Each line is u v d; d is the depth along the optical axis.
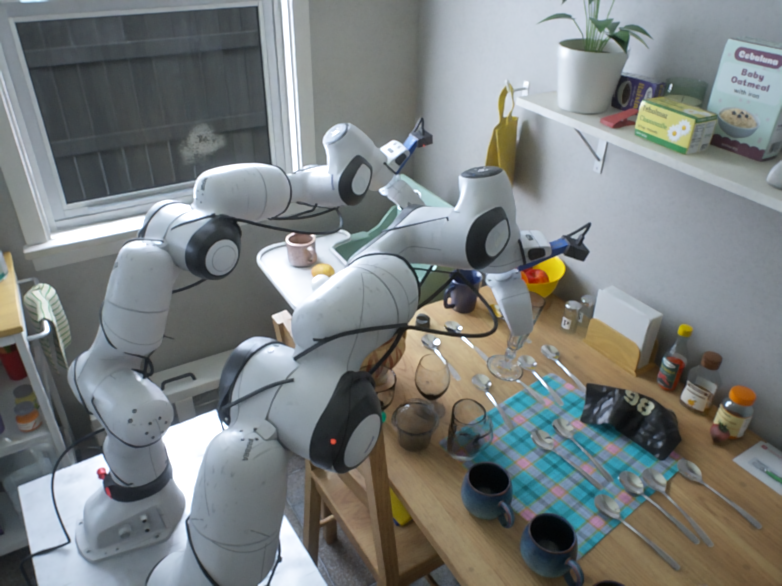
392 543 1.316
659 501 1.218
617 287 1.634
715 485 1.253
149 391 1.139
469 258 0.963
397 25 2.054
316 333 0.734
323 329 0.731
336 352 0.739
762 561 1.113
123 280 1.089
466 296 1.698
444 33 1.985
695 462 1.303
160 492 1.296
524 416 1.404
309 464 1.633
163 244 1.128
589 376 1.526
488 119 1.908
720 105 1.175
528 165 1.807
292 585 1.235
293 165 2.143
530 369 1.538
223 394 0.765
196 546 0.726
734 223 1.306
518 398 1.453
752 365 1.356
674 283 1.476
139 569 1.258
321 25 1.926
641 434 1.344
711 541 1.142
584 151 1.610
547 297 1.797
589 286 1.722
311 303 0.746
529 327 1.071
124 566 1.263
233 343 2.336
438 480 1.252
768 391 1.339
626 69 1.436
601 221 1.622
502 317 1.720
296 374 0.743
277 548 0.775
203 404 2.206
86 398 1.162
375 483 1.181
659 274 1.507
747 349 1.356
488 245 0.967
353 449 0.711
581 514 1.188
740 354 1.374
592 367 1.554
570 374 1.518
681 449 1.332
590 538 1.144
